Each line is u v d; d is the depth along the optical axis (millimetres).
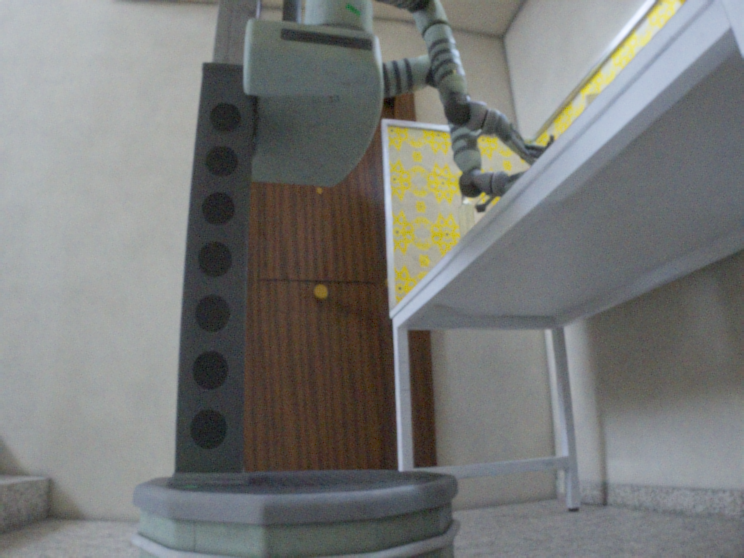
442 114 2916
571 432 2071
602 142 784
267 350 2399
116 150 2479
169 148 2538
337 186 2700
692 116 779
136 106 2565
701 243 1368
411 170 2317
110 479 2070
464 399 2480
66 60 2560
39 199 2332
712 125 801
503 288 1740
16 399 2070
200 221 959
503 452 2444
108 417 2139
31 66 2510
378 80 1026
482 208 1311
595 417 2188
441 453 2386
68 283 2258
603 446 2115
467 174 1365
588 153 823
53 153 2408
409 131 2373
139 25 2704
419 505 771
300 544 685
